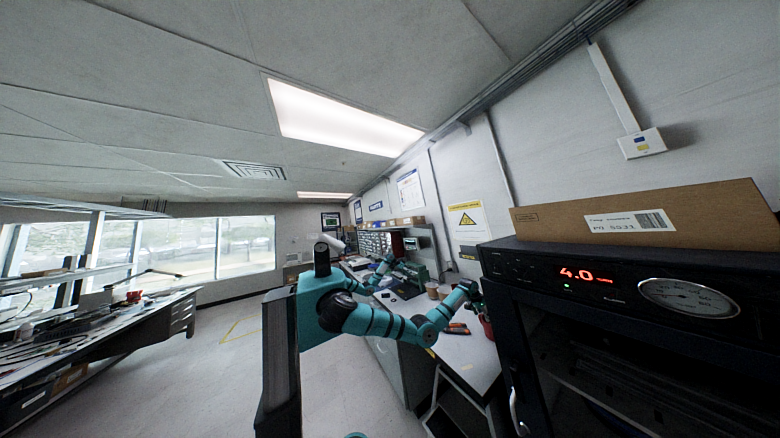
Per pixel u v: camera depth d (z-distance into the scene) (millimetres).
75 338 1067
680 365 361
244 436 900
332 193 3212
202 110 907
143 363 1540
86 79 690
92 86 722
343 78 792
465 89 928
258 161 1578
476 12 584
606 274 271
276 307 505
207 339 1827
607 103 572
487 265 451
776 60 367
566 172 671
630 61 528
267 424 428
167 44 595
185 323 1790
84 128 960
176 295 1780
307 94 862
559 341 478
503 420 497
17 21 504
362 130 1225
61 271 1403
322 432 886
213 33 576
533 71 700
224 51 633
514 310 396
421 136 1383
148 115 908
